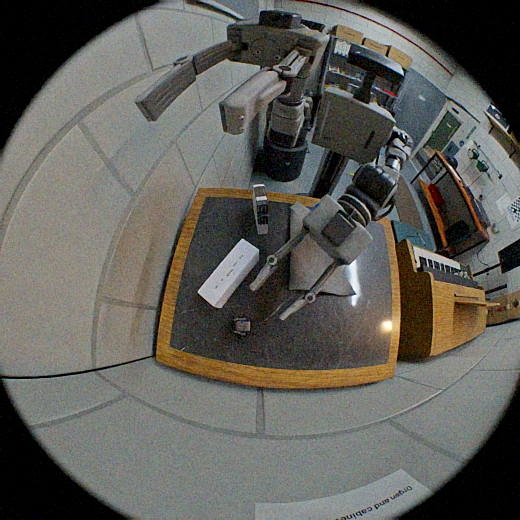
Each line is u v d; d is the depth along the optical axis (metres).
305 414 0.215
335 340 0.327
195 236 0.398
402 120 1.475
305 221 0.228
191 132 0.395
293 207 0.425
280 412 0.223
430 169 2.285
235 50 0.061
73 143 0.075
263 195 0.311
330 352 0.319
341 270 0.365
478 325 0.336
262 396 0.291
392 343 0.318
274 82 0.058
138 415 0.119
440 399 0.116
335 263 0.243
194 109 0.350
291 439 0.145
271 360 0.315
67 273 0.130
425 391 0.177
